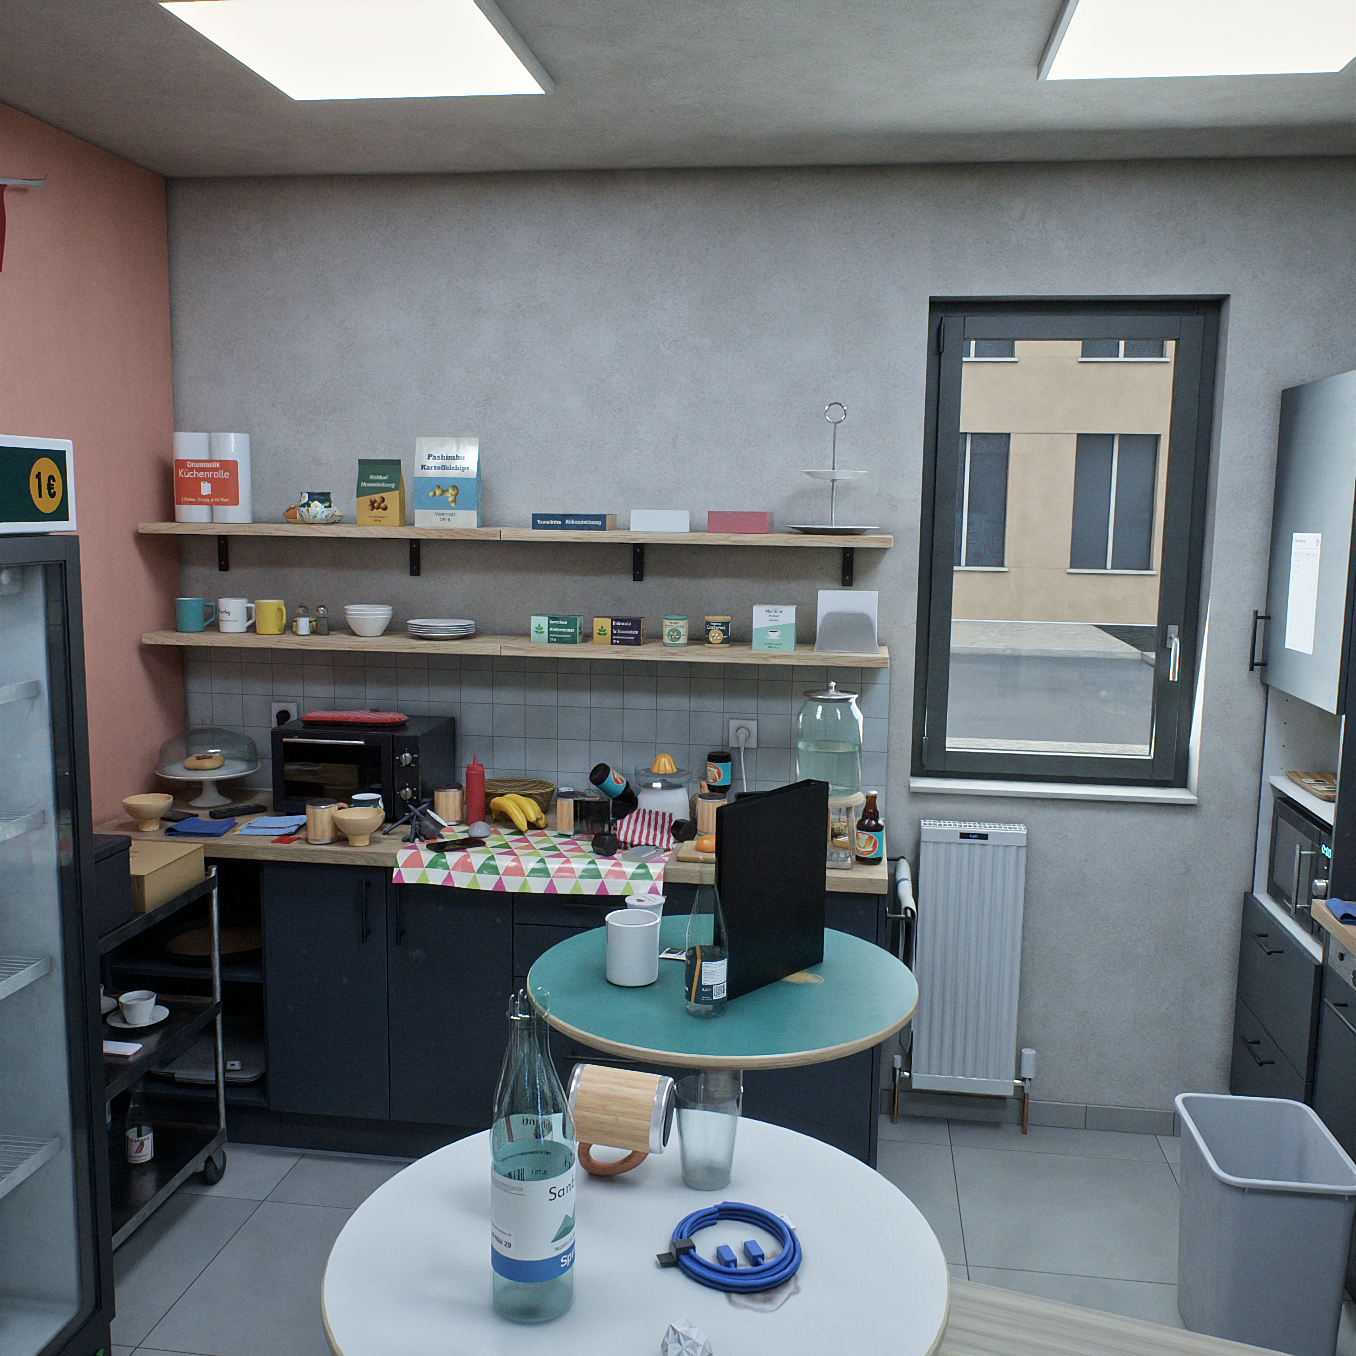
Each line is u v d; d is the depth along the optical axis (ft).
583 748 12.796
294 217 12.533
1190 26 7.988
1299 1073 10.477
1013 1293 5.428
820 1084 10.950
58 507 7.821
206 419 12.919
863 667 12.317
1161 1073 12.466
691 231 12.041
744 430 12.212
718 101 9.946
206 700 13.276
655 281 12.145
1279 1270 8.603
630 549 12.507
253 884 13.436
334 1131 11.866
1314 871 10.702
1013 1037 12.297
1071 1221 10.990
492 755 12.934
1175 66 8.715
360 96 9.646
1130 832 12.209
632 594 12.562
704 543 11.508
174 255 12.745
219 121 10.687
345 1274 4.003
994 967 12.218
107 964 11.801
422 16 8.021
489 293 12.372
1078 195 11.543
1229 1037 12.333
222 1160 11.411
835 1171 4.666
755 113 10.238
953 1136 12.438
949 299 12.022
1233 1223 8.595
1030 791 12.206
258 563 13.042
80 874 8.161
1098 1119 12.586
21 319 10.594
